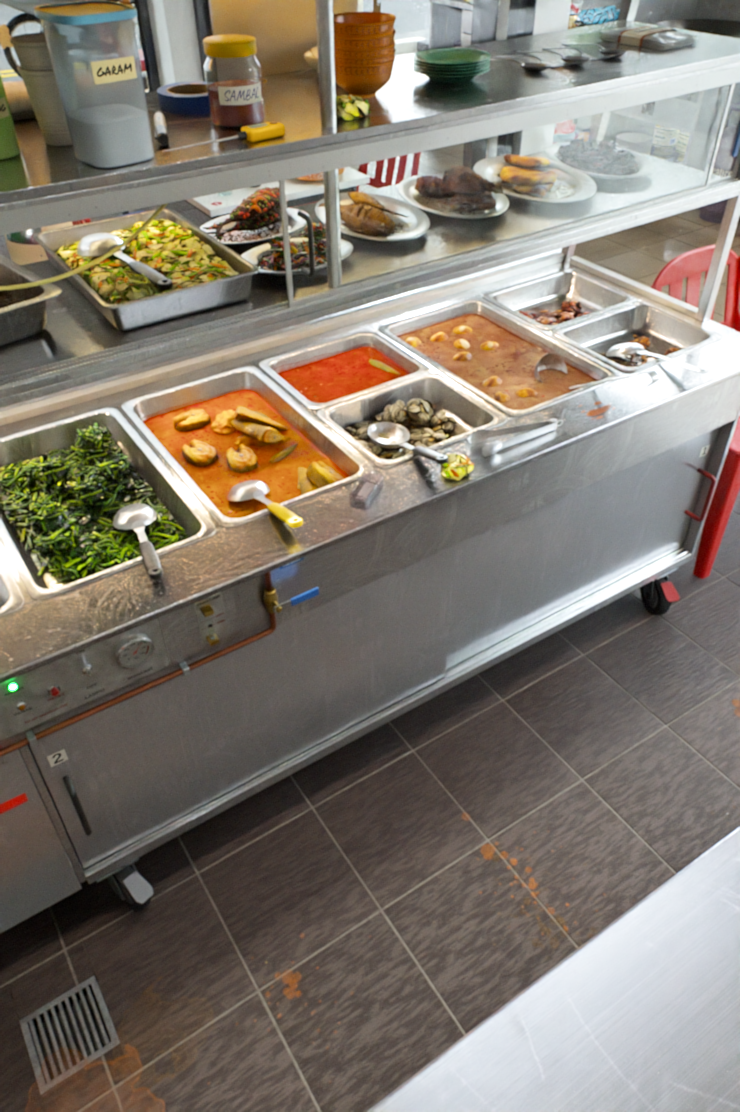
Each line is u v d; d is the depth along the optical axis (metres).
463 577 1.886
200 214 5.260
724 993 0.230
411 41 9.063
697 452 2.162
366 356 2.029
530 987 0.231
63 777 1.500
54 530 1.482
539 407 1.770
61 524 1.484
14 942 1.777
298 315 1.407
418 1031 1.633
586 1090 0.213
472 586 1.927
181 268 1.417
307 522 1.483
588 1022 0.225
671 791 2.033
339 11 1.598
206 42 1.237
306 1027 1.641
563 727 2.181
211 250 1.463
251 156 1.217
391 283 1.479
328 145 1.274
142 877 1.742
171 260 1.437
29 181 1.100
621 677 2.309
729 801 2.011
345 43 1.367
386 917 1.804
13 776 1.413
